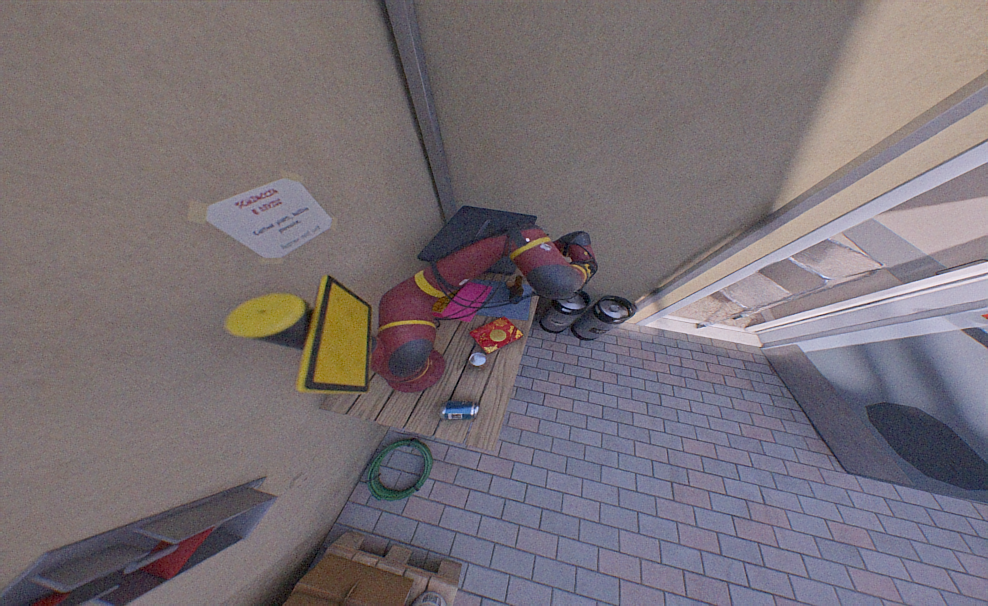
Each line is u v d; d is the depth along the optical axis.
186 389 0.411
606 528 1.107
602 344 1.775
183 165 0.329
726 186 0.763
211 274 0.395
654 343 1.807
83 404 0.313
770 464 1.311
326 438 0.827
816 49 0.477
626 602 0.965
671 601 0.972
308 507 0.854
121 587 0.372
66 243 0.267
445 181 0.920
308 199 0.506
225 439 0.501
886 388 1.197
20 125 0.227
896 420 1.156
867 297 1.290
